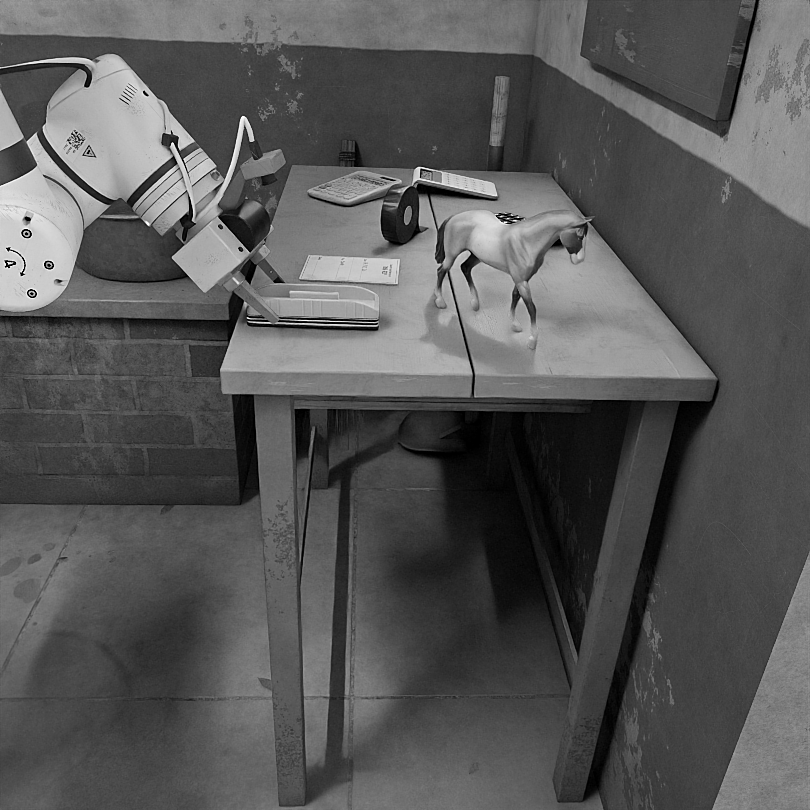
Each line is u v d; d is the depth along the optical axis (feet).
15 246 2.248
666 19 3.148
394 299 3.258
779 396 2.380
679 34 3.015
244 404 6.154
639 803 3.498
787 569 2.322
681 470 3.096
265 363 2.709
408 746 4.277
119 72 2.621
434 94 6.065
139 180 2.668
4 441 5.679
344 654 4.817
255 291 2.878
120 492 5.941
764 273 2.480
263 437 2.871
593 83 4.368
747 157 2.601
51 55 5.818
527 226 2.775
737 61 2.614
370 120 6.140
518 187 4.944
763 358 2.478
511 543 5.799
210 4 5.697
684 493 3.064
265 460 2.921
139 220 5.099
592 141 4.371
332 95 6.037
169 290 5.298
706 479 2.872
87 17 5.705
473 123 6.183
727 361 2.721
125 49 5.819
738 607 2.617
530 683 4.684
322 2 5.722
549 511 5.230
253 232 2.776
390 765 4.173
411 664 4.772
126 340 5.330
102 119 2.592
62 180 2.619
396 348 2.854
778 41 2.417
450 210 4.434
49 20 5.704
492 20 5.828
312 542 5.716
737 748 2.625
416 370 2.710
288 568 3.182
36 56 5.817
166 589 5.240
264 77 5.954
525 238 2.774
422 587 5.357
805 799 2.781
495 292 3.373
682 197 3.126
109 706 4.421
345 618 5.078
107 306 5.135
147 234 5.173
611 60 3.844
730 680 2.665
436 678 4.687
